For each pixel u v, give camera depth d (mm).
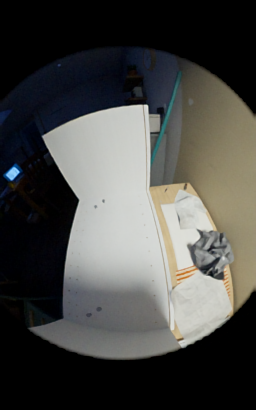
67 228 1113
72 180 391
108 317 152
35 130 3959
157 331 92
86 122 219
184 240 292
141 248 294
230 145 152
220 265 161
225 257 155
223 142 178
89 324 129
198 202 374
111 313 162
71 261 289
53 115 1761
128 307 173
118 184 426
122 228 353
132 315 152
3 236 1155
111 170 368
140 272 243
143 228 339
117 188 444
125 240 321
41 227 1184
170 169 724
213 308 89
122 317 150
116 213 402
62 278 700
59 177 2144
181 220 331
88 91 1416
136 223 357
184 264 239
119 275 246
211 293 134
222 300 91
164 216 373
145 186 440
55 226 1160
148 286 210
